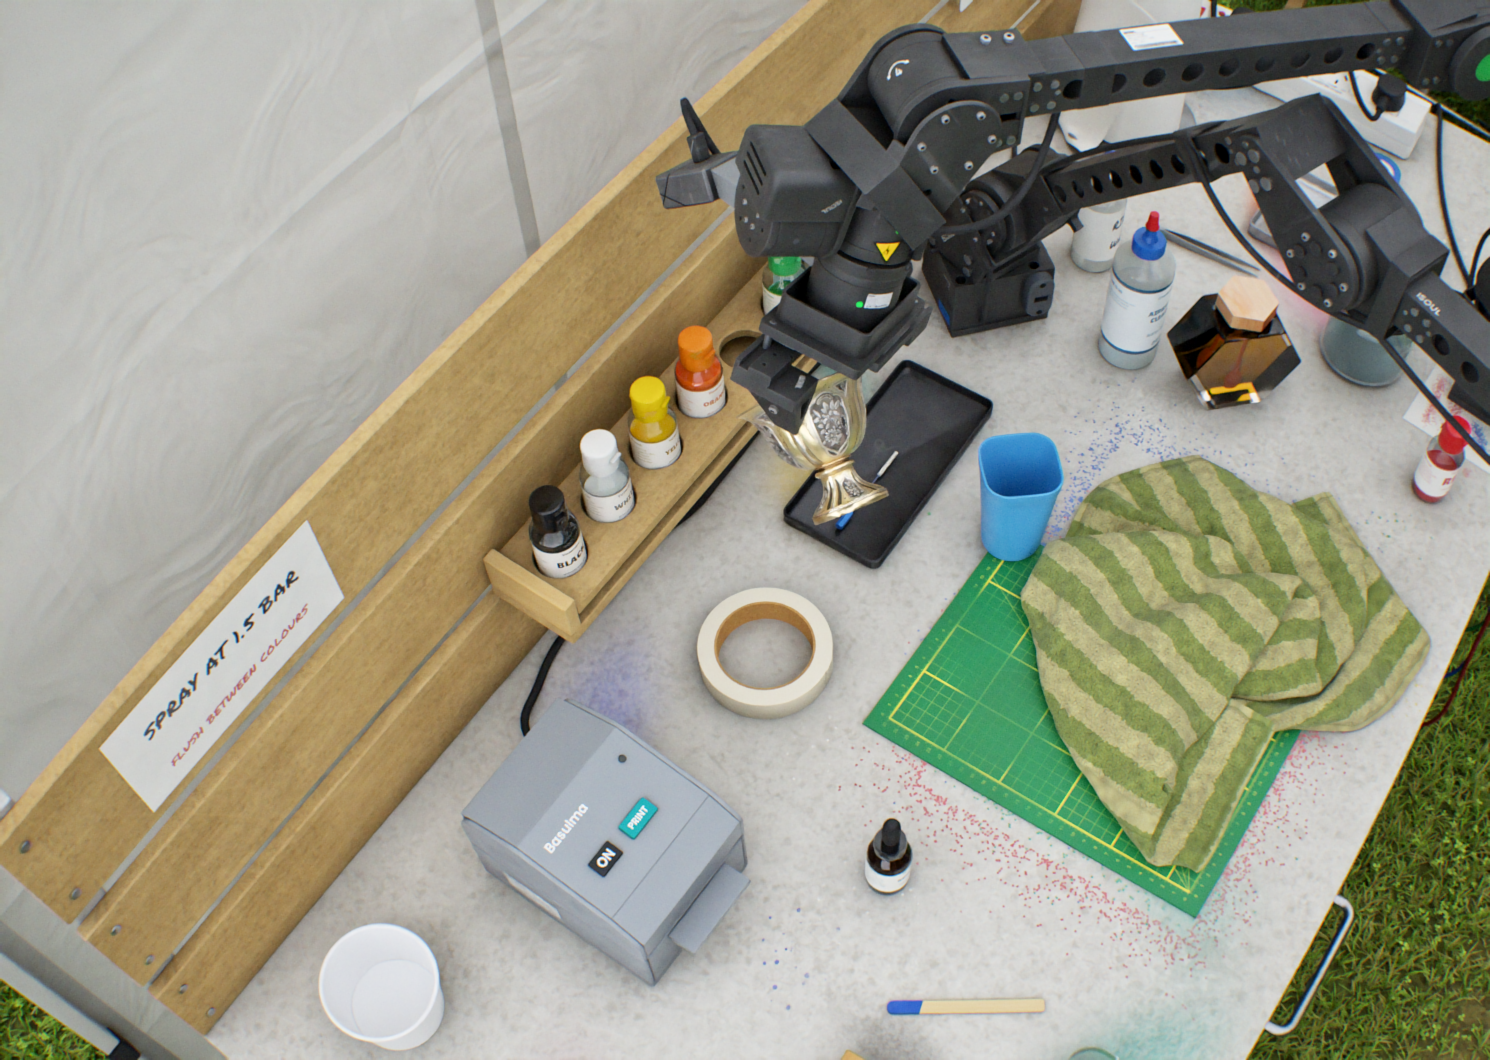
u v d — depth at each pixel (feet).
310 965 3.685
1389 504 4.344
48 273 2.959
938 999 3.612
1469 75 3.036
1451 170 5.125
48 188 2.845
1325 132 3.228
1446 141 5.212
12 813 2.626
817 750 3.987
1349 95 5.125
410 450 3.228
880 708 4.036
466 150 4.026
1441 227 4.965
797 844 3.846
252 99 3.249
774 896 3.772
